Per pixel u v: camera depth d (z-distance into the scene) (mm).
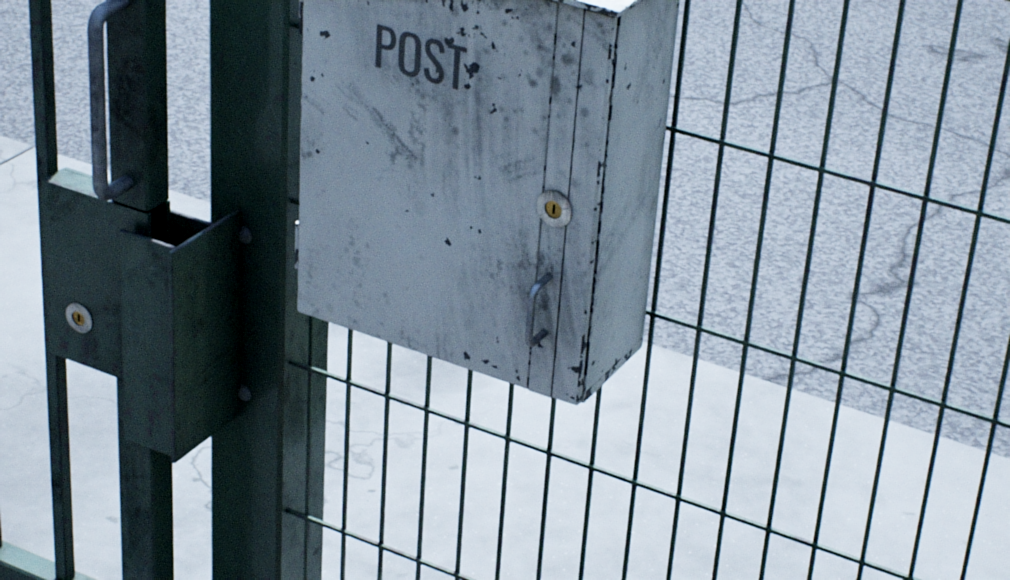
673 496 2178
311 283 2112
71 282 2319
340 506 3763
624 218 1978
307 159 2052
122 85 2168
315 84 2010
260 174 2259
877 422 4124
